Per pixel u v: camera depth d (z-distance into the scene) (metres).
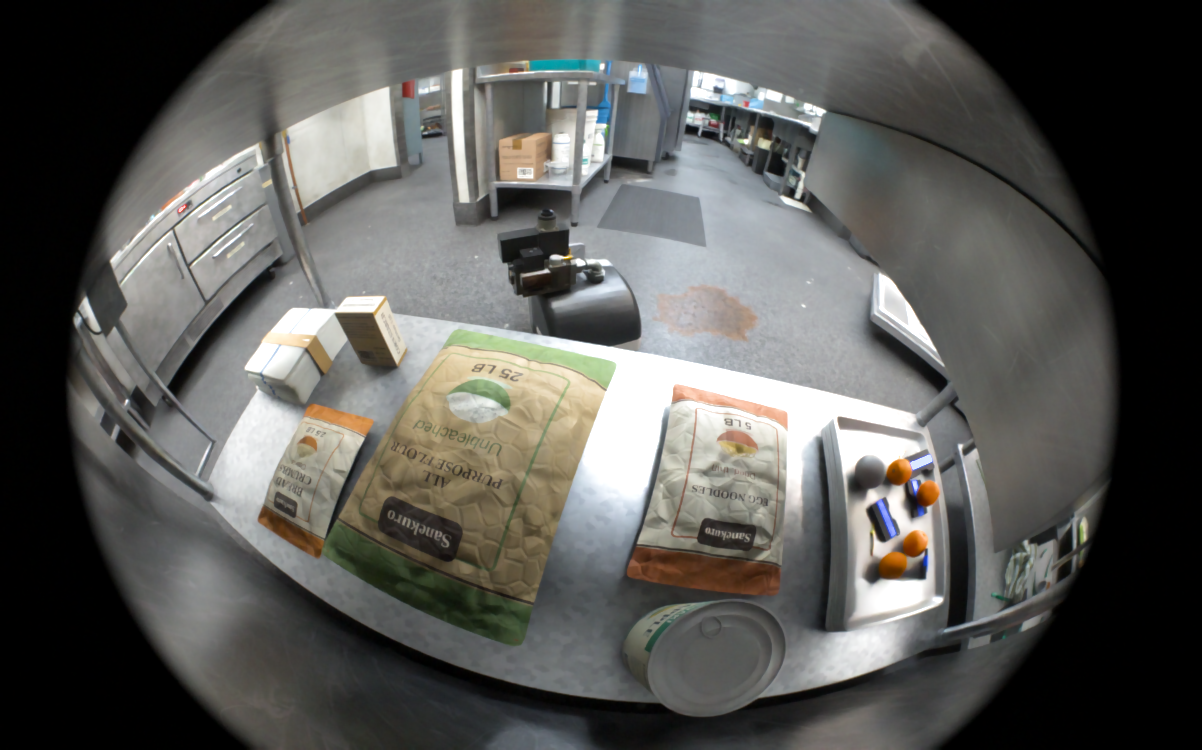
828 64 0.080
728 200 2.267
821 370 1.134
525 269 0.762
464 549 0.372
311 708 0.091
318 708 0.099
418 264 1.410
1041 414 0.054
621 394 0.680
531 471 0.450
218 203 0.670
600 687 0.336
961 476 0.597
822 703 0.280
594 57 0.285
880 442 0.581
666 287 1.366
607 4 0.071
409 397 0.511
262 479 0.469
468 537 0.380
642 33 0.127
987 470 0.091
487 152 1.371
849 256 1.944
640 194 2.098
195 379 0.878
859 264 1.886
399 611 0.380
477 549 0.377
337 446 0.496
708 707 0.206
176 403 0.323
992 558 0.372
